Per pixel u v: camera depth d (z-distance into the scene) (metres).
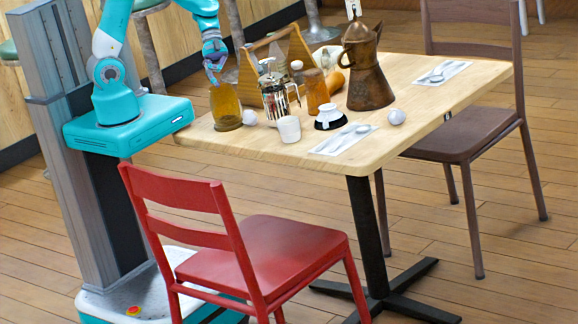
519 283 3.572
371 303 3.554
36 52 3.238
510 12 3.624
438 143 3.589
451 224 4.031
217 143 3.189
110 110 3.202
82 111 3.384
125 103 3.208
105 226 3.508
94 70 3.163
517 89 3.700
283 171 4.773
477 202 4.151
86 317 3.499
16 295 4.194
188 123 3.339
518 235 3.860
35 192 5.113
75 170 3.393
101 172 3.469
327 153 2.952
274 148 3.063
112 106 3.197
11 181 5.302
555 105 4.850
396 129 3.016
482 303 3.507
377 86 3.171
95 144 3.239
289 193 4.554
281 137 3.081
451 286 3.638
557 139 4.523
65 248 4.492
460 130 3.651
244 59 3.329
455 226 4.011
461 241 3.901
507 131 3.668
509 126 3.686
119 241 3.560
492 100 5.047
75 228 3.483
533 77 5.209
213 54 3.225
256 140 3.145
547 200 4.056
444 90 3.215
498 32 5.909
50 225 4.733
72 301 4.061
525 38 5.735
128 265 3.602
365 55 3.140
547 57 5.417
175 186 2.811
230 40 6.475
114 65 3.169
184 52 6.230
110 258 3.542
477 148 3.537
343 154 2.931
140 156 5.271
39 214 4.867
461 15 3.791
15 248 4.588
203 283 3.063
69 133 3.309
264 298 2.911
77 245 3.522
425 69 3.410
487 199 4.157
